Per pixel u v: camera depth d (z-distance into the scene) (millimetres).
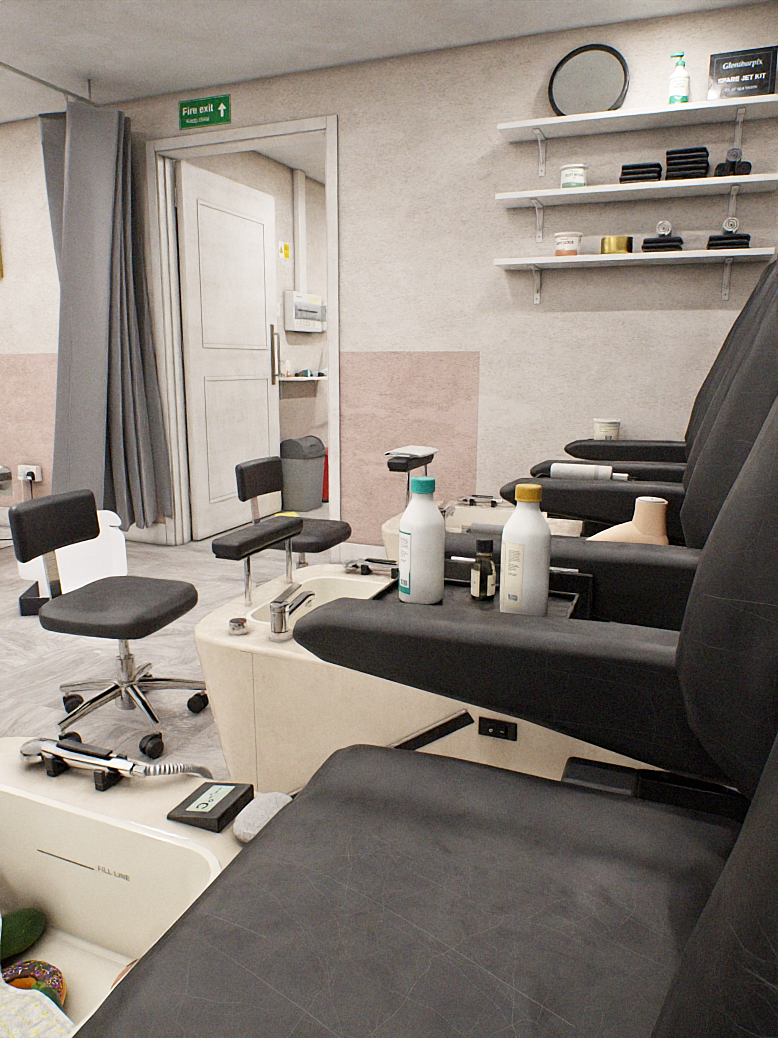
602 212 2931
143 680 2038
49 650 2570
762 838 218
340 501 3619
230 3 2649
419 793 709
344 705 1452
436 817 661
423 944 509
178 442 3980
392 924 530
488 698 821
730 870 242
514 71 2954
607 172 2896
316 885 572
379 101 3182
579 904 549
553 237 3020
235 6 2672
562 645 782
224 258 4160
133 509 3877
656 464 2144
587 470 1911
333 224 3355
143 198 3723
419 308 3290
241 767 1583
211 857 863
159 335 3827
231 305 4262
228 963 497
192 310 3932
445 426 3347
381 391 3432
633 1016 455
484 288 3165
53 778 1025
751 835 230
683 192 2731
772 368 1129
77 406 3509
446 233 3182
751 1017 212
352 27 2845
